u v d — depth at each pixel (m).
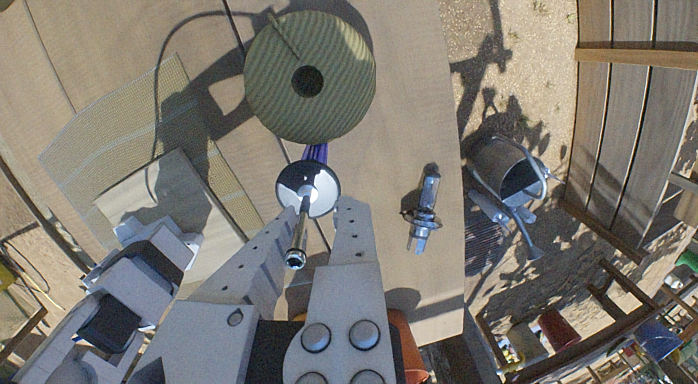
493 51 0.828
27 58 0.140
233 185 0.219
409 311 0.337
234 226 0.236
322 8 0.161
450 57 0.835
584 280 1.696
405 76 0.189
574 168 1.057
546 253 1.419
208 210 0.219
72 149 0.185
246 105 0.189
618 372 3.988
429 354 1.648
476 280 1.448
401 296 0.317
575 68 0.865
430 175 0.215
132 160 0.199
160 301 0.146
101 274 0.131
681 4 0.369
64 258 1.159
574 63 0.854
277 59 0.112
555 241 1.373
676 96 0.479
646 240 0.759
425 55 0.182
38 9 0.124
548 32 0.794
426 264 0.290
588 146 0.931
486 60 0.844
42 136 0.176
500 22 0.778
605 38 0.673
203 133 0.195
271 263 0.081
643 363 2.699
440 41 0.177
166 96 0.177
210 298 0.062
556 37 0.803
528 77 0.879
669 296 2.203
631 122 0.677
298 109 0.125
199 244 0.223
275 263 0.086
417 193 0.240
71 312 0.096
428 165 0.227
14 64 0.139
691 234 1.803
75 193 0.208
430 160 0.224
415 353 0.263
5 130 0.165
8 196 0.913
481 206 0.999
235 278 0.069
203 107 0.186
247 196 0.226
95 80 0.162
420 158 0.223
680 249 1.921
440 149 0.220
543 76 0.879
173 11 0.149
